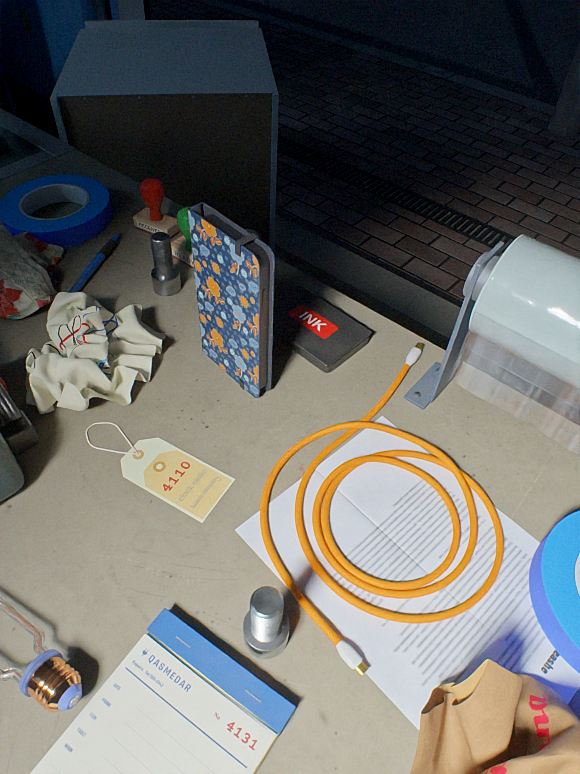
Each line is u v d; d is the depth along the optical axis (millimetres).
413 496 447
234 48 1718
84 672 351
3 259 569
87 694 343
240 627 375
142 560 403
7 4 2517
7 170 757
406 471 462
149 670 344
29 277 567
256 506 436
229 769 311
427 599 392
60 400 468
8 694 340
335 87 3344
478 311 393
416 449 477
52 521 419
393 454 467
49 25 2403
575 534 403
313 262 2163
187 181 1660
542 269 370
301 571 402
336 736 334
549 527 434
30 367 479
